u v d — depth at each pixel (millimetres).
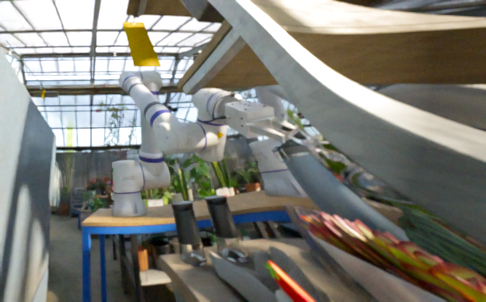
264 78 311
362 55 246
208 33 3123
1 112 208
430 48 235
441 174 76
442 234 207
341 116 92
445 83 344
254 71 286
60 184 5662
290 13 236
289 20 219
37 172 346
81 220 3224
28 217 270
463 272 184
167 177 846
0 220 178
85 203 3609
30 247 261
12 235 202
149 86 983
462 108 418
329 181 342
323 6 267
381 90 469
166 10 616
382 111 85
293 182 599
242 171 1729
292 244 332
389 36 208
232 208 563
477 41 225
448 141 76
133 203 757
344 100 91
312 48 228
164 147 465
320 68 110
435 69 291
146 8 610
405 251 181
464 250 199
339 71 295
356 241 190
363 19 229
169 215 646
